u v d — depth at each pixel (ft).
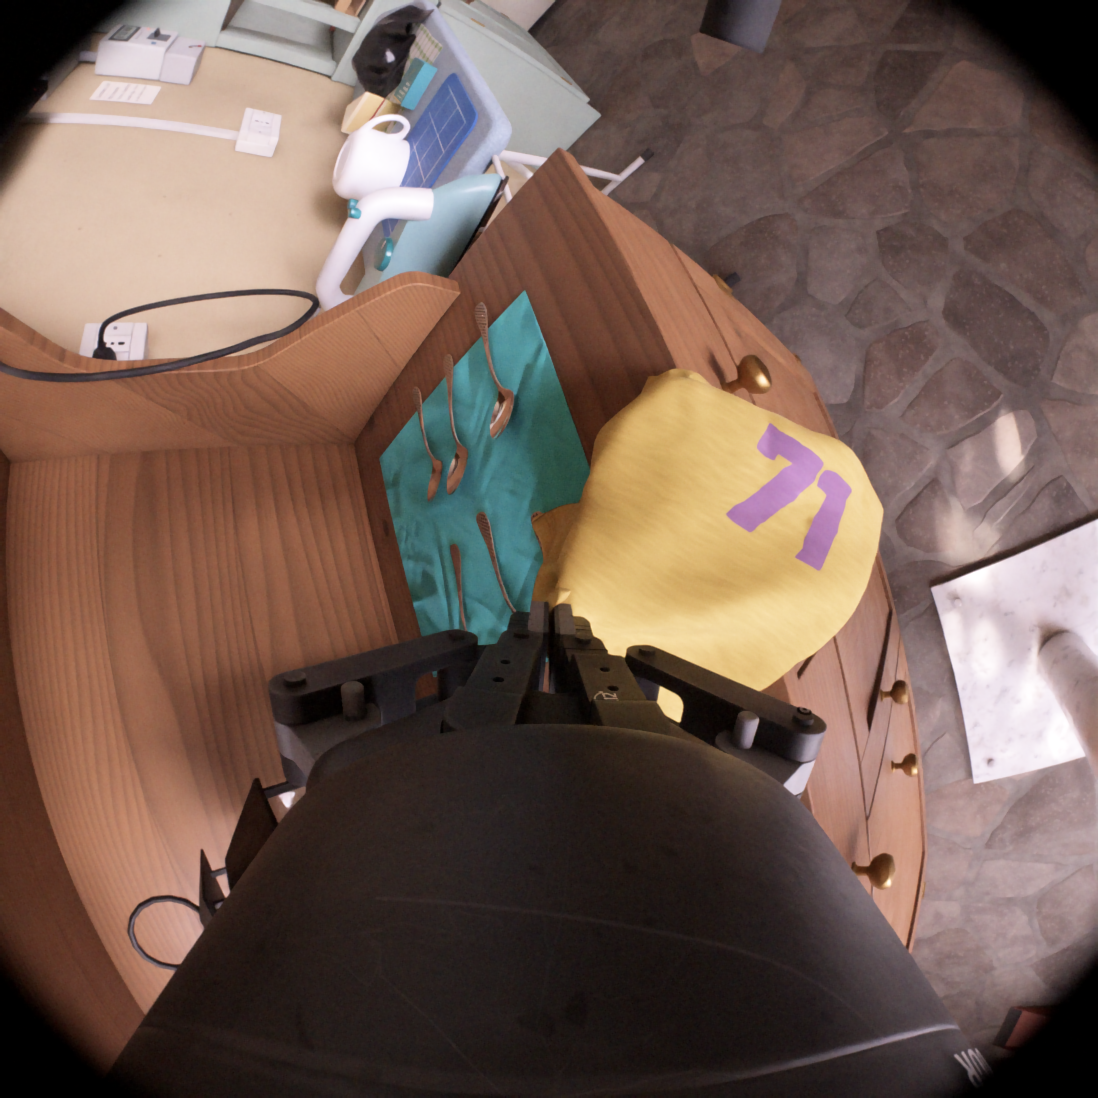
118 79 1.094
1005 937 1.649
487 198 1.224
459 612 1.327
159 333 1.331
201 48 1.339
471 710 0.227
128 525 1.120
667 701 0.648
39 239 0.910
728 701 0.304
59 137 0.889
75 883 0.651
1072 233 1.171
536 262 0.924
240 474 1.450
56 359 0.662
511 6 3.469
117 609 1.037
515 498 1.072
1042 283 1.466
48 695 0.802
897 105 1.715
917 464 2.423
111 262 1.180
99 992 0.455
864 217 2.266
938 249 1.949
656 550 0.598
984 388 1.972
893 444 2.531
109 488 1.091
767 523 0.613
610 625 0.571
